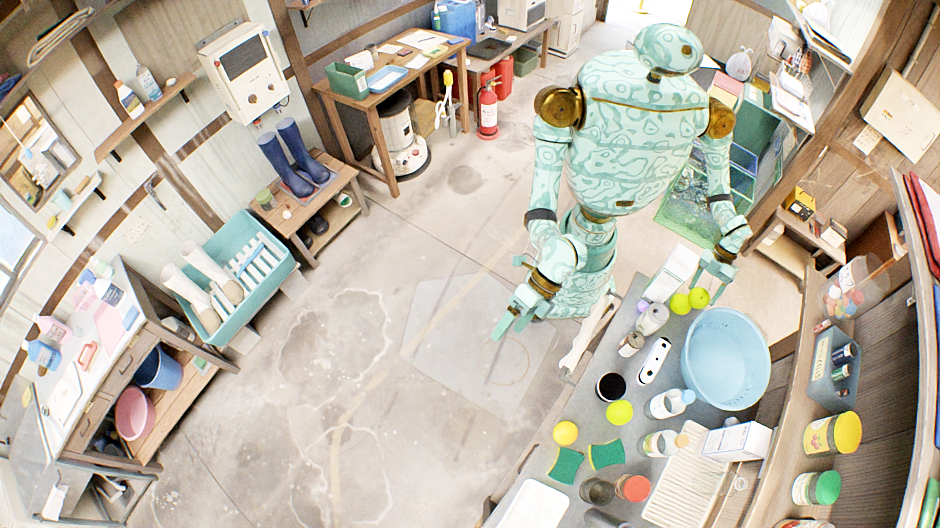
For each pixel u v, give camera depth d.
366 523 1.324
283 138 1.706
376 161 2.373
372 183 2.436
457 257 2.093
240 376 1.701
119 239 1.207
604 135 0.824
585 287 1.465
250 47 1.228
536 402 1.638
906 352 0.329
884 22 0.543
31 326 0.803
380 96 1.715
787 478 0.398
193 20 1.052
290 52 1.596
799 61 1.332
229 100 1.302
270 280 1.605
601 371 0.924
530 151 2.566
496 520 0.725
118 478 1.096
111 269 1.122
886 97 0.869
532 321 1.775
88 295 1.014
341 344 1.816
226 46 1.131
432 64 1.896
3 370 0.628
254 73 1.323
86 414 0.845
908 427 0.247
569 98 0.782
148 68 0.993
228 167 1.643
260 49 1.276
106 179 1.039
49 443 0.672
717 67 1.780
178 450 1.427
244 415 1.582
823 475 0.326
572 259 0.658
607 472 0.775
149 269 1.429
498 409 1.627
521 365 1.742
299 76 1.735
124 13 0.756
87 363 0.875
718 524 0.618
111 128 0.966
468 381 1.706
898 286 0.412
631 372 0.916
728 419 0.788
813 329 0.540
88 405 0.854
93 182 0.928
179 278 1.334
